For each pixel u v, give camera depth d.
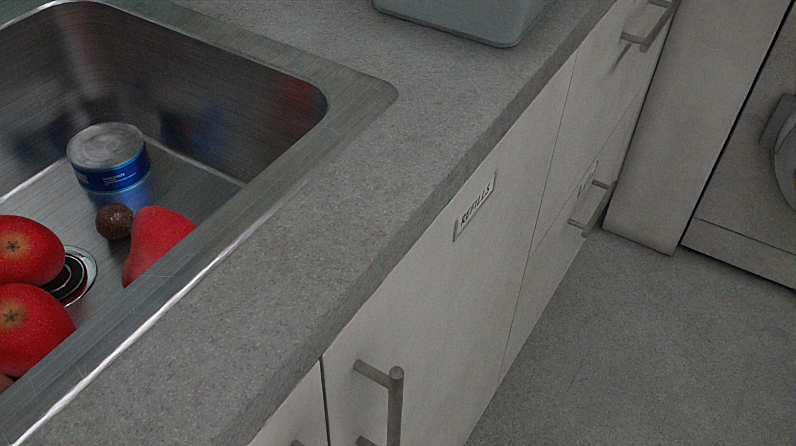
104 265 0.708
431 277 0.636
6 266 0.624
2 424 0.394
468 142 0.588
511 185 0.763
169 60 0.745
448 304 0.731
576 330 1.570
